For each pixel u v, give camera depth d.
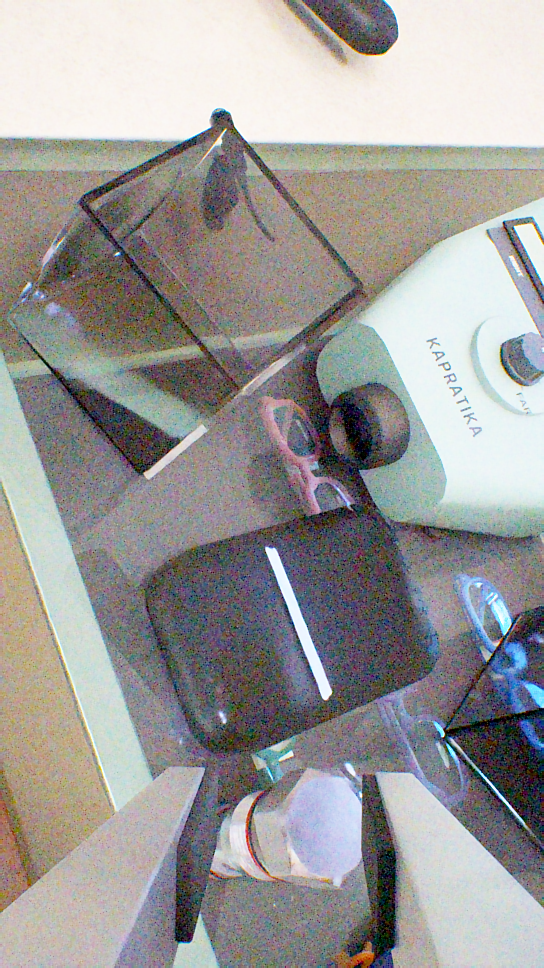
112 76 0.431
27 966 0.068
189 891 0.113
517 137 0.584
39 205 0.449
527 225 0.441
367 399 0.378
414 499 0.391
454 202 0.629
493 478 0.385
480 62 0.591
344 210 0.578
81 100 0.417
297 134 0.481
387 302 0.396
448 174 0.584
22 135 0.395
